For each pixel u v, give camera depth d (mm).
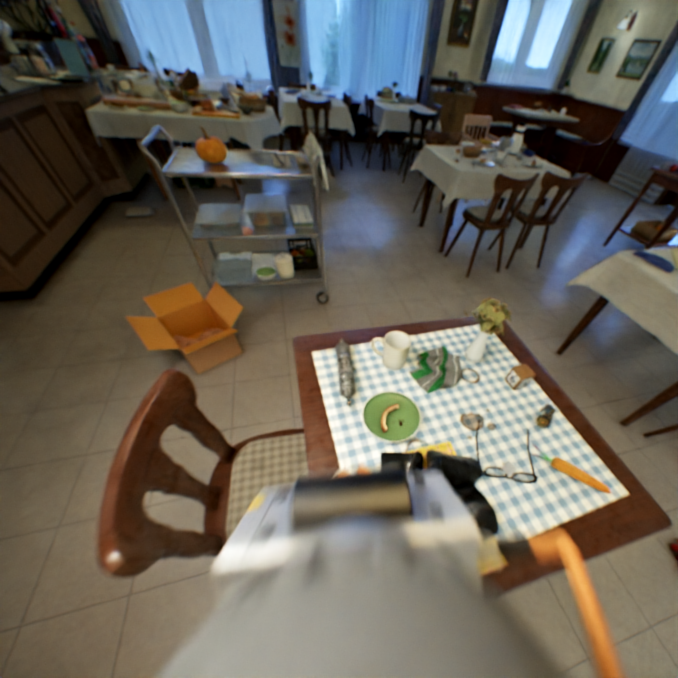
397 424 715
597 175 5649
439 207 3818
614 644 1070
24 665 901
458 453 689
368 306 2269
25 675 888
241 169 1532
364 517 111
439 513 113
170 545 573
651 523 625
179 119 2624
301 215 1889
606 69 5230
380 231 3172
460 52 5142
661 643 1085
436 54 5079
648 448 1650
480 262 2923
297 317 2102
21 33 3789
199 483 772
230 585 100
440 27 4714
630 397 1897
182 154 1600
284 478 874
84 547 1108
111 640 954
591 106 5508
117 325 1881
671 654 1067
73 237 2420
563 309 2505
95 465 1306
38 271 1975
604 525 612
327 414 725
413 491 135
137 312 1978
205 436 804
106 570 432
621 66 4991
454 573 60
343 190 3891
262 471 884
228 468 905
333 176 4228
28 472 1261
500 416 771
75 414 1455
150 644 956
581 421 787
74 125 2480
